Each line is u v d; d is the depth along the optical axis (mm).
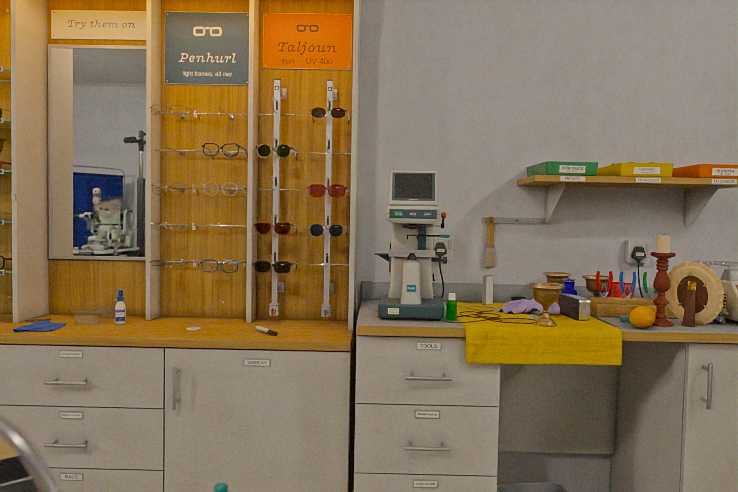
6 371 1951
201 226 2323
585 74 2316
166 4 2288
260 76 2295
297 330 2102
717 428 1806
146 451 1956
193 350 1939
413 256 1919
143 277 2335
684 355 1818
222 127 2305
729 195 2329
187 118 2305
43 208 2293
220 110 2302
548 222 2318
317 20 2278
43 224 2295
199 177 2315
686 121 2319
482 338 1774
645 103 2318
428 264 2023
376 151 2340
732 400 1801
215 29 2285
